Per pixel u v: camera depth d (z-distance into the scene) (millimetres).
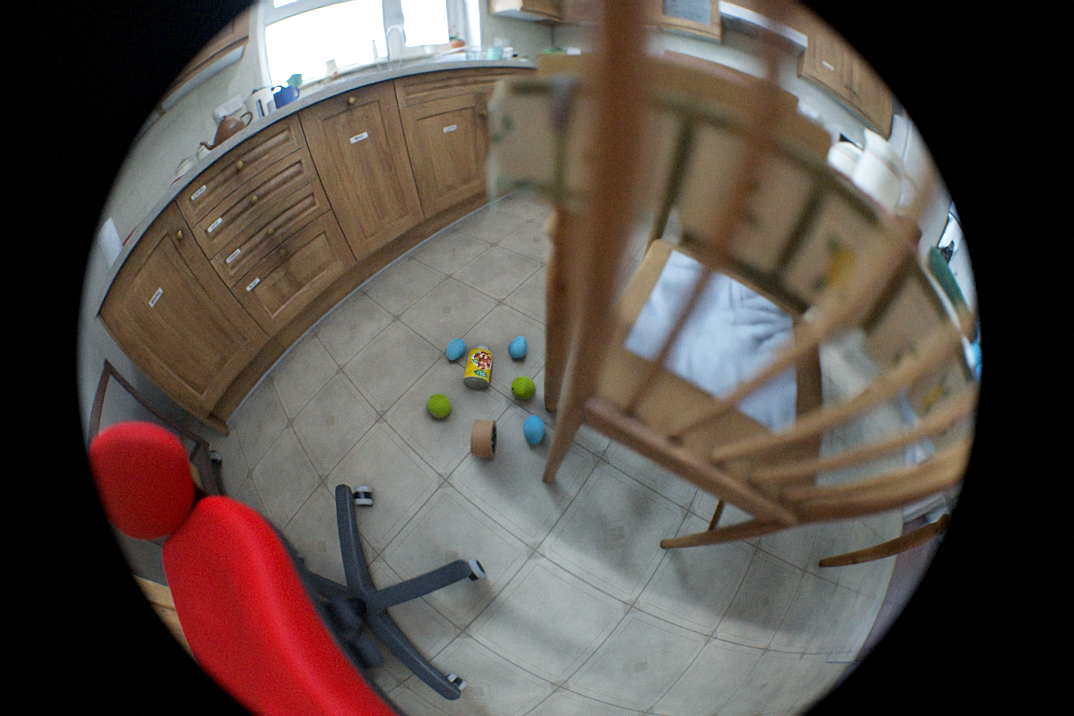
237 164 352
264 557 142
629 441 327
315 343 964
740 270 553
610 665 368
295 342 961
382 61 747
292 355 932
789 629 271
